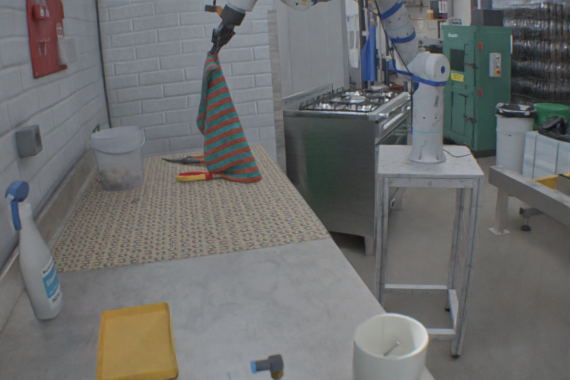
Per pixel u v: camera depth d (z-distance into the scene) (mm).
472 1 4546
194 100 2594
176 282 962
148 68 2491
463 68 4688
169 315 807
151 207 1396
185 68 2531
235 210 1331
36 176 1213
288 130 2880
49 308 826
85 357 722
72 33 1766
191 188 1543
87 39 2073
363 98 3030
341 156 2763
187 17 2449
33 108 1232
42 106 1321
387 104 2857
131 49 2441
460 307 1809
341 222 2898
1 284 823
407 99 3074
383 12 1626
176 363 685
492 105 4582
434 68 1659
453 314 1990
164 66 2505
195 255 1077
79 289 943
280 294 896
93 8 2252
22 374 669
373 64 7553
